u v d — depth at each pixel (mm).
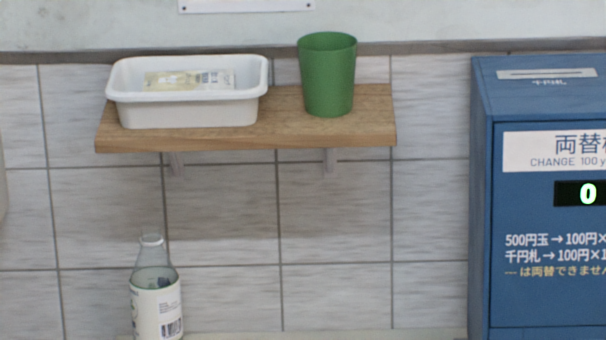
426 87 2089
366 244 2181
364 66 2077
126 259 2193
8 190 2152
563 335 1985
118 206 2161
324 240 2179
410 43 2059
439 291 2210
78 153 2130
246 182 2145
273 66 2079
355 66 1977
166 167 2137
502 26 2054
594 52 2068
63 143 2124
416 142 2120
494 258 1939
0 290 2213
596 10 2045
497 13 2047
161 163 2136
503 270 1945
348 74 1962
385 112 1990
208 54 2067
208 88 1961
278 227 2173
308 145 1938
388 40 2063
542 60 2026
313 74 1955
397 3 2043
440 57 2072
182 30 2059
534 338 1986
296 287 2209
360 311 2223
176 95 1927
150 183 2147
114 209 2162
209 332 2238
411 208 2159
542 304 1964
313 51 1939
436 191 2149
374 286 2207
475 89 1994
